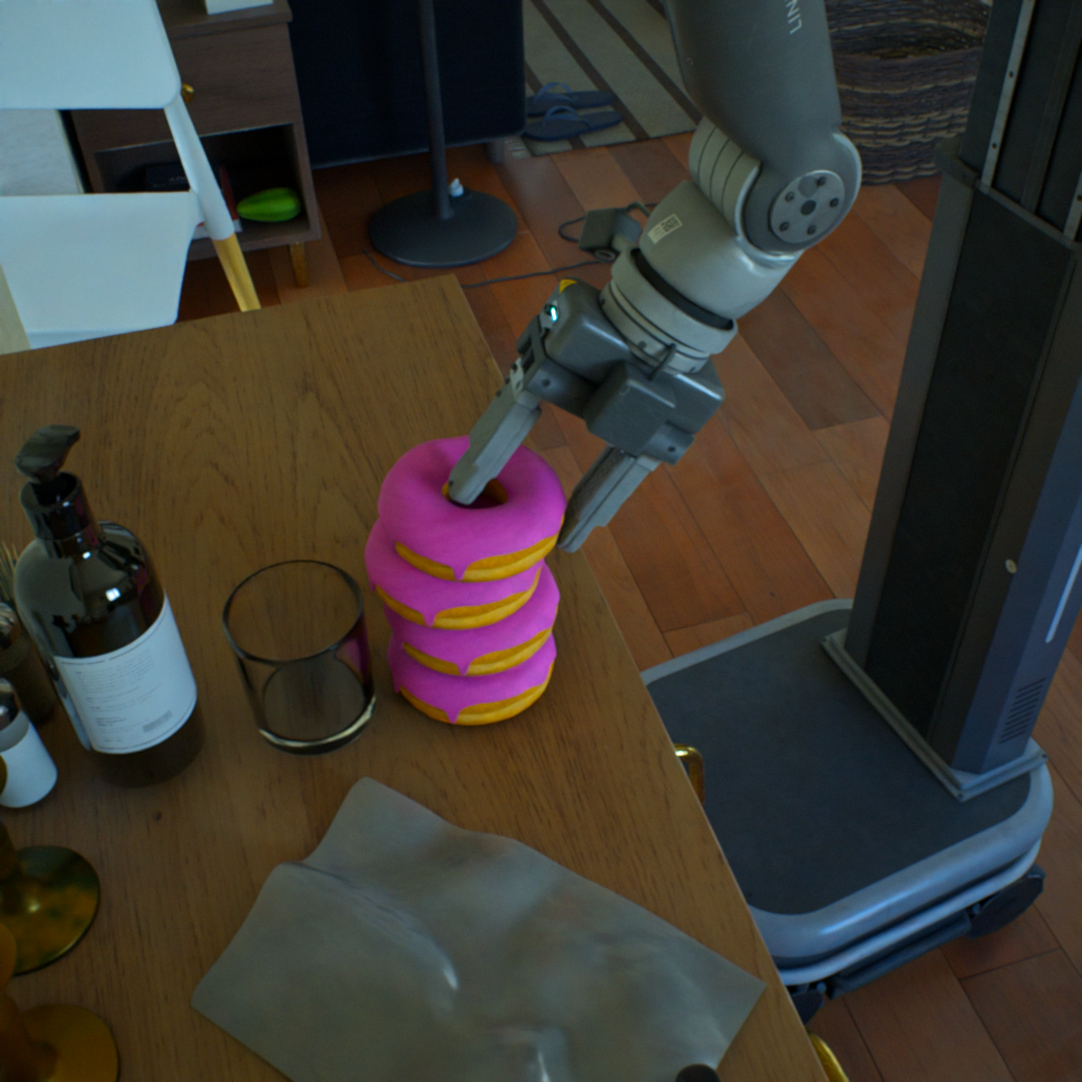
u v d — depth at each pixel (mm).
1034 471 1127
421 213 2783
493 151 2996
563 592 851
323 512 914
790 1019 634
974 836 1369
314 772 749
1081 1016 1479
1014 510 1169
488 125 2895
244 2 2224
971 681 1319
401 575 706
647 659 1888
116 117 2258
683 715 1495
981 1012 1485
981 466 1192
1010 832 1373
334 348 1062
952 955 1536
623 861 701
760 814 1394
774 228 580
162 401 1014
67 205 2004
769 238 587
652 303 606
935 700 1392
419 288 1125
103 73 1852
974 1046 1455
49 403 1015
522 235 2776
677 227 605
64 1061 613
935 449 1248
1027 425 1116
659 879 693
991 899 1471
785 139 548
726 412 2310
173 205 2000
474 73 2804
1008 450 1149
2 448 975
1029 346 1082
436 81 2557
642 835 713
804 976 1340
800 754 1451
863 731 1473
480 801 732
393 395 1013
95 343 1074
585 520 698
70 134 2352
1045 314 1053
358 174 2993
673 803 728
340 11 2632
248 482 940
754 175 566
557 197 2894
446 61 2767
